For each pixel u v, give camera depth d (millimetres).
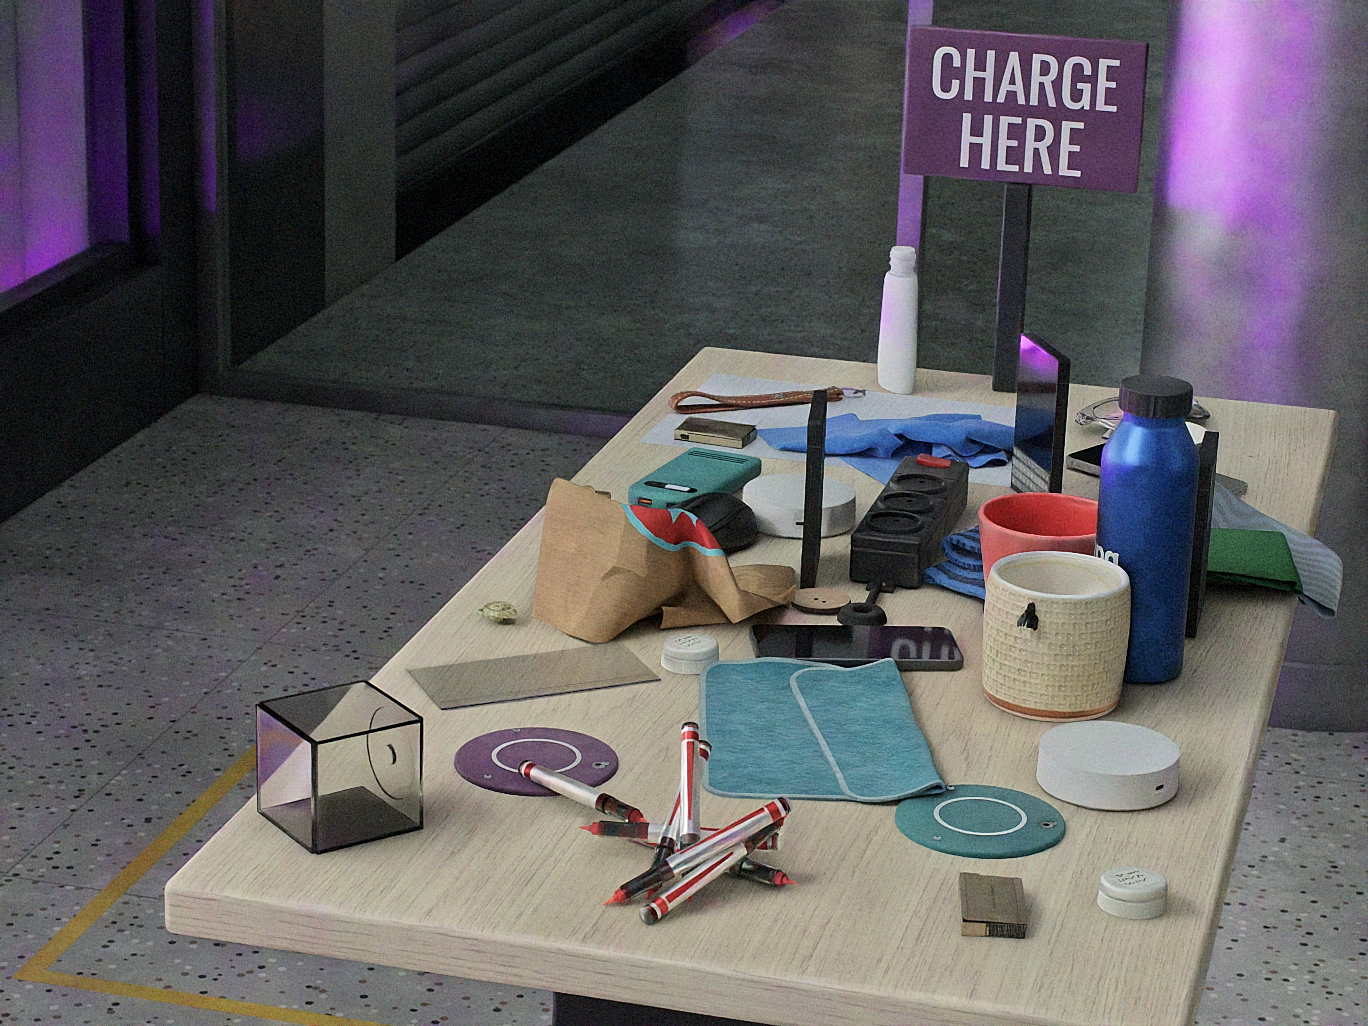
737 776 2089
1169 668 2275
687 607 2359
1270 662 2325
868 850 1989
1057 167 2907
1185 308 4661
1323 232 4488
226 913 1908
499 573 2459
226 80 6168
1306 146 4461
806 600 2410
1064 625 2172
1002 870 1966
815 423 2397
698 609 2382
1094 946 1869
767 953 1848
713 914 1895
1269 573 2452
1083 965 1845
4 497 5425
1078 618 2171
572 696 2220
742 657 2302
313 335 6636
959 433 2750
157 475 5709
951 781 2097
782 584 2431
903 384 2958
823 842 1998
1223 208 4563
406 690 2222
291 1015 3762
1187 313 4658
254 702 4695
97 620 5000
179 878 1920
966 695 2244
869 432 2761
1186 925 1900
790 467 2739
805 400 2921
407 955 1883
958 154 2928
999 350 2968
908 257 2934
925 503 2528
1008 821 2026
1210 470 2332
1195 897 1937
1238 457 2806
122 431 5872
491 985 3852
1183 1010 1796
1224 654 2337
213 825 4273
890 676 2245
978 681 2271
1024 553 2251
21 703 4664
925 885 1942
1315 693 4691
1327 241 4490
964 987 1814
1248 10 4461
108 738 4548
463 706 2194
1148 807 2062
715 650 2273
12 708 4644
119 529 5420
